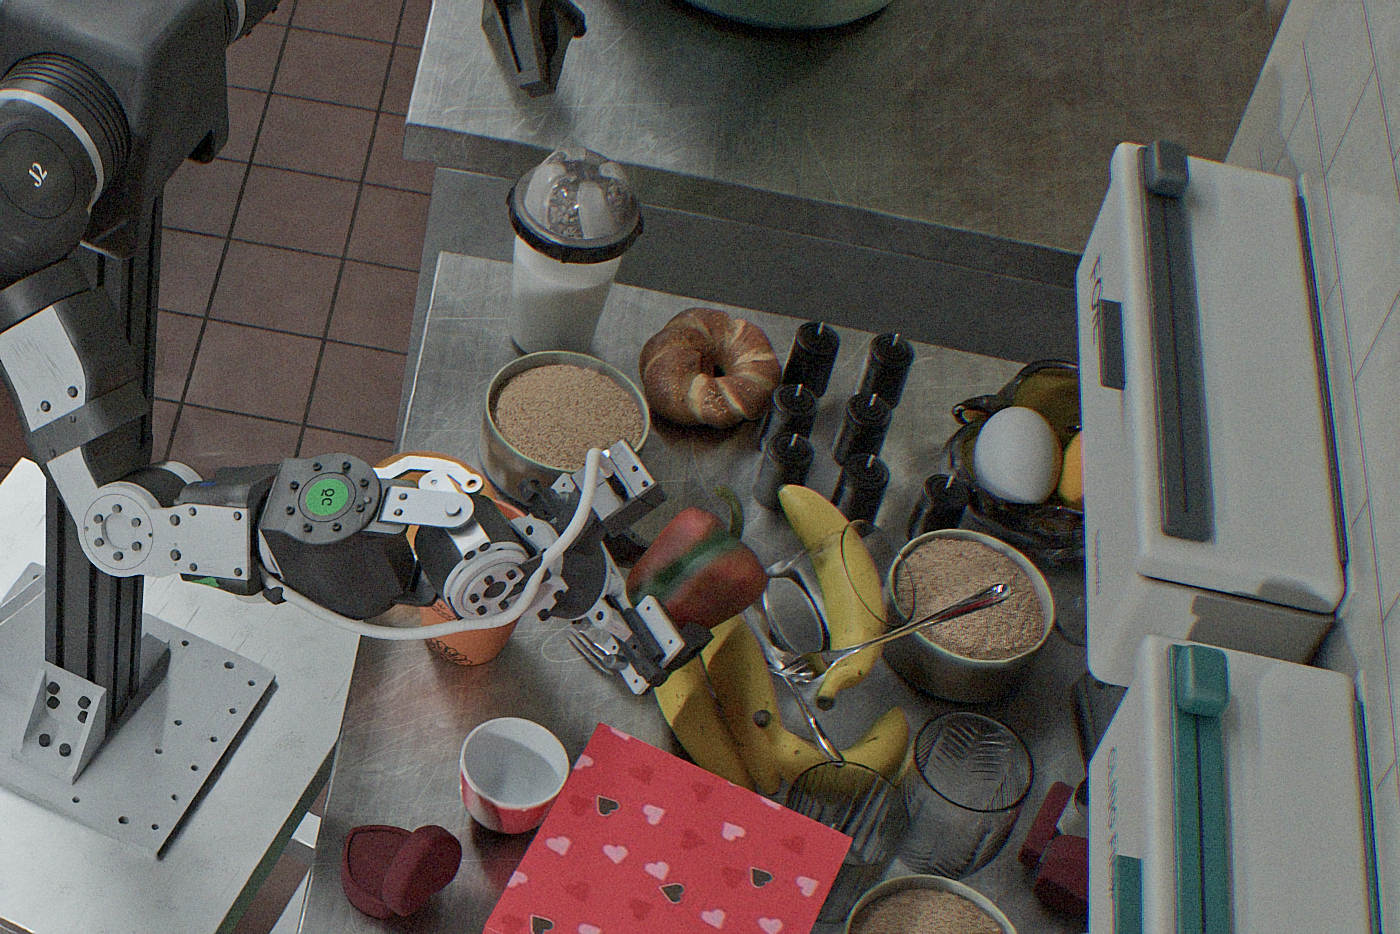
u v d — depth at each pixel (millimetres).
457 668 1774
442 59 2161
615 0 2216
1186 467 1524
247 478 1604
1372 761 1399
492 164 2123
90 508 1632
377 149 3438
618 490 1555
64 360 1618
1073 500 1819
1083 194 2082
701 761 1704
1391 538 1427
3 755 2242
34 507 2423
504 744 1701
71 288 1623
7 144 1595
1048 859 1628
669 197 2104
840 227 2083
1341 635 1489
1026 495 1812
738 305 2177
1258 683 1435
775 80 2157
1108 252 1720
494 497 1819
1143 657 1453
